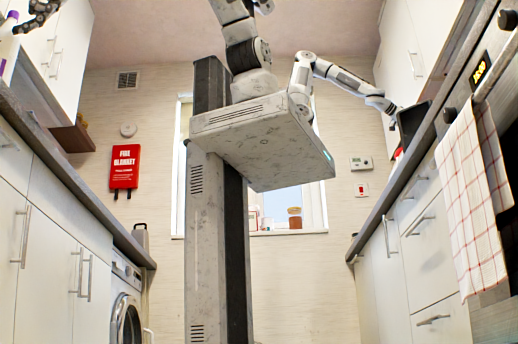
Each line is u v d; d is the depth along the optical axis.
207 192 1.472
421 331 1.459
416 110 1.650
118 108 3.064
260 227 2.910
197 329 1.313
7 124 1.101
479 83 0.925
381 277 1.991
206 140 1.440
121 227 1.986
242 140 1.452
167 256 2.663
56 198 1.406
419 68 2.091
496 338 0.865
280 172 1.682
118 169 2.839
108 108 3.065
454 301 1.191
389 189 1.687
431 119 1.229
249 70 1.447
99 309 1.727
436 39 1.849
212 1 1.409
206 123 1.420
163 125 3.009
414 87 2.183
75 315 1.480
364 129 2.997
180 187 3.009
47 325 1.255
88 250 1.667
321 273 2.626
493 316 0.884
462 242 0.890
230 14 1.410
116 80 3.148
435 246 1.339
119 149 2.895
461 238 0.895
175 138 3.017
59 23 1.997
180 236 2.700
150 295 2.571
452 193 0.945
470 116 0.839
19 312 1.097
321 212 2.942
